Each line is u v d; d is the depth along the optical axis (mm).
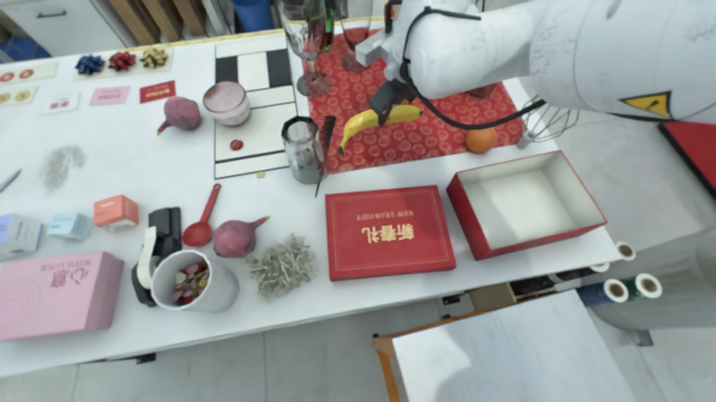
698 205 1518
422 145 656
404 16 340
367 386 1197
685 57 125
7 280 482
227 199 606
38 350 490
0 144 674
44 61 790
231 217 588
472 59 292
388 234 537
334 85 738
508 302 1025
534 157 562
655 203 1526
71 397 1195
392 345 531
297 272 526
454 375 492
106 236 575
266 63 770
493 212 582
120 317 511
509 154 643
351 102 713
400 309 1322
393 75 405
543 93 203
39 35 1656
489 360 501
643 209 1512
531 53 195
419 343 513
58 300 468
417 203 562
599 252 548
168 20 1802
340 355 1247
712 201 1526
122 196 563
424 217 550
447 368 496
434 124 681
